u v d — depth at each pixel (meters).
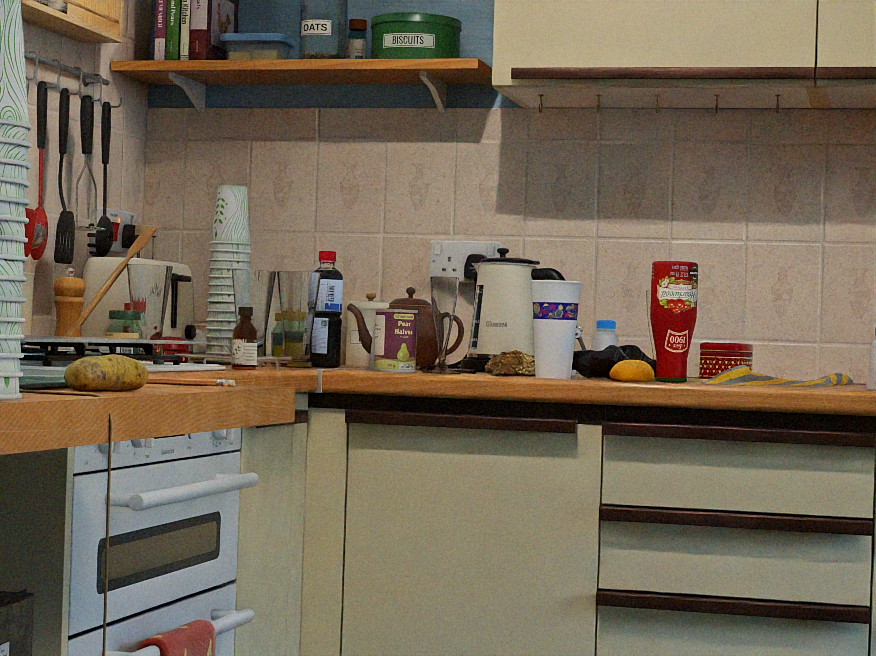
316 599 3.125
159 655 2.368
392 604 3.091
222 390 1.858
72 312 3.148
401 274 3.703
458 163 3.676
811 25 3.206
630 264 3.586
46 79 3.392
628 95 3.408
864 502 2.896
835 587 2.906
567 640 3.014
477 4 3.679
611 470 2.999
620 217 3.592
